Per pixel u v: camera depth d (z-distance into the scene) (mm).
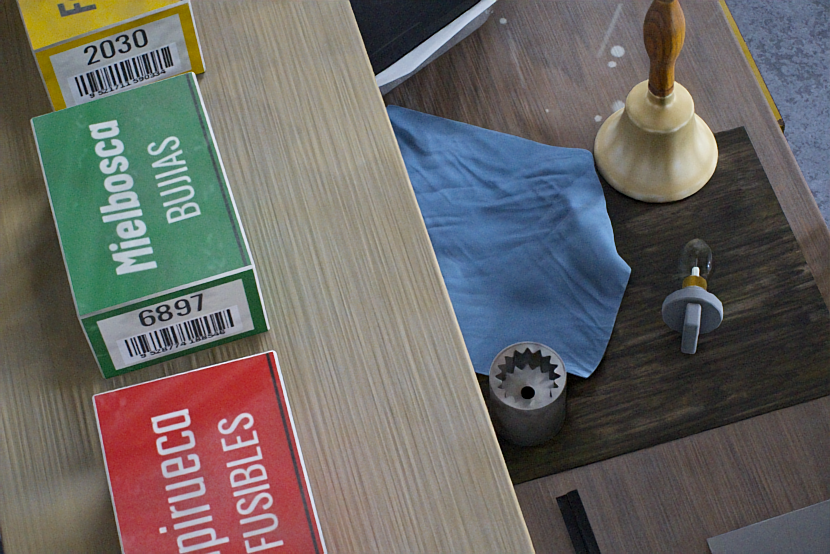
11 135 782
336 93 783
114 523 683
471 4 1213
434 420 699
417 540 673
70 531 682
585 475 1078
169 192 700
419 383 708
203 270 681
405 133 1214
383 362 713
